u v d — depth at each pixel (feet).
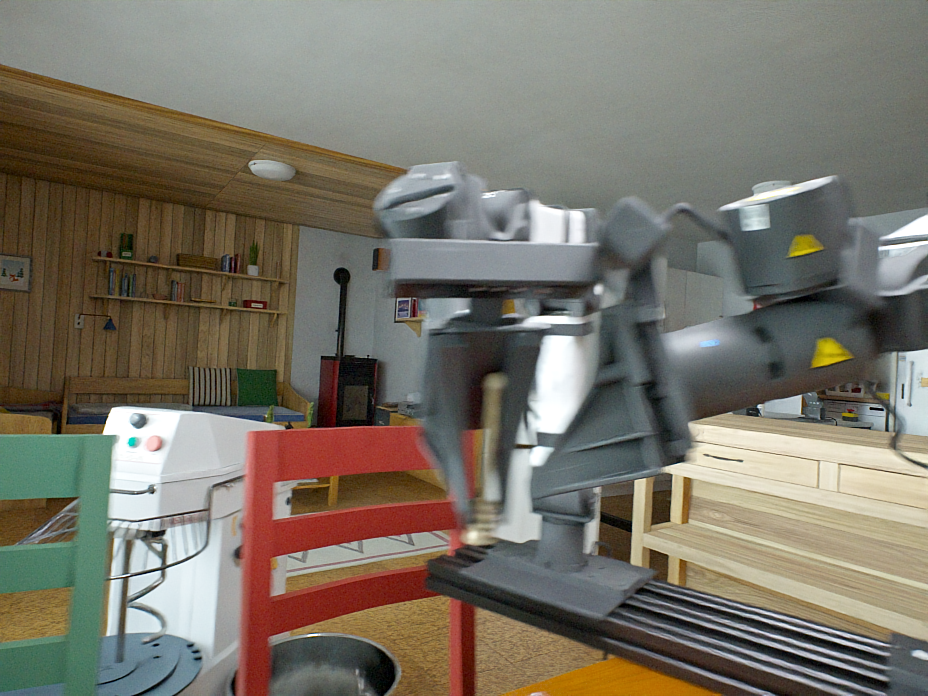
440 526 3.447
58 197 17.566
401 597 3.286
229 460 4.799
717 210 16.413
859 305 1.053
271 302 20.951
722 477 6.706
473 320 1.211
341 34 8.443
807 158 12.218
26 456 2.393
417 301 19.113
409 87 9.956
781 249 1.063
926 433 13.196
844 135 10.996
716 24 7.716
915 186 13.638
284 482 5.661
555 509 2.492
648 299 1.208
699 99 9.826
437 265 1.086
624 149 12.217
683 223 18.042
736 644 2.043
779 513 7.201
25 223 17.161
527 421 2.651
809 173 13.100
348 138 12.476
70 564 2.413
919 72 8.687
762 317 1.142
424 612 8.146
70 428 15.525
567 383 2.381
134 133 13.001
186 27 8.532
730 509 7.668
